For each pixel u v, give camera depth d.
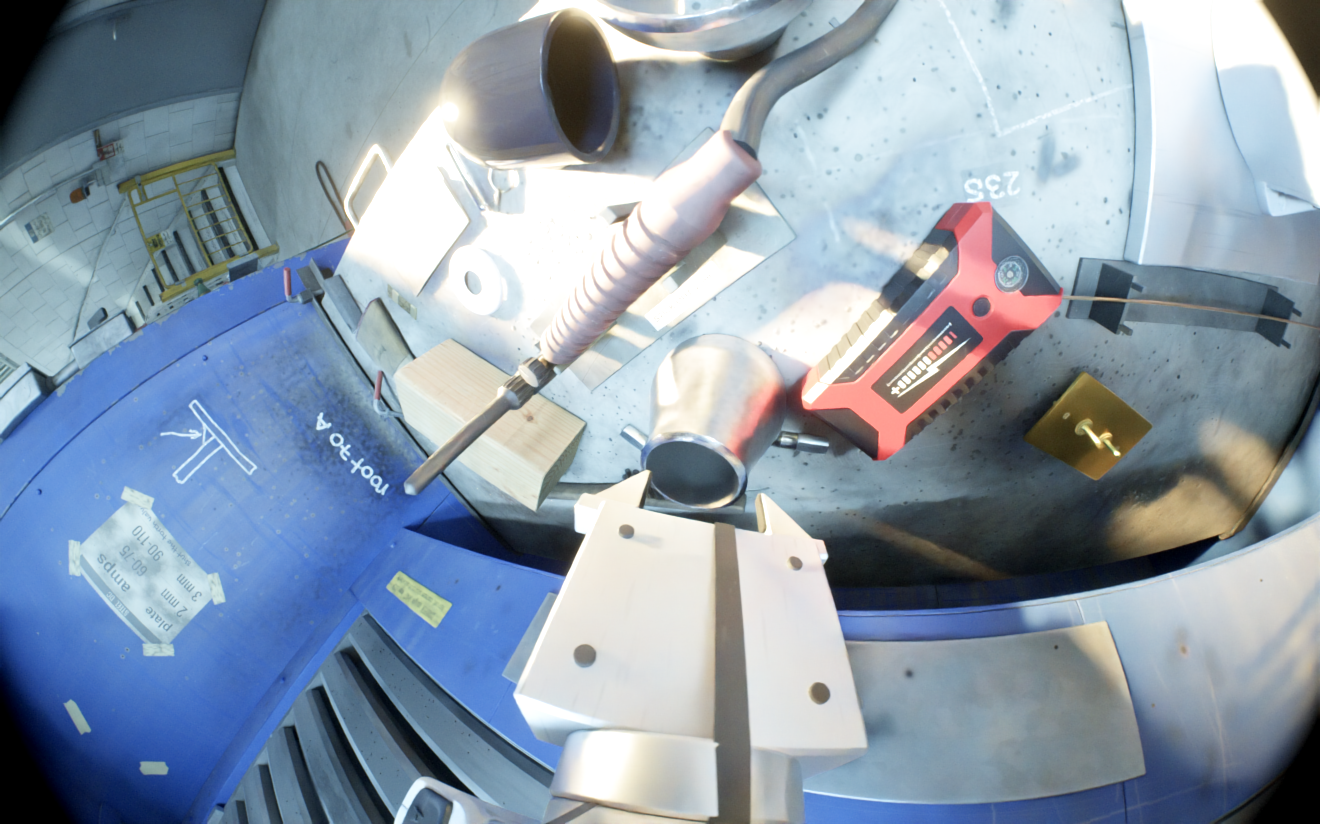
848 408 0.205
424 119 0.987
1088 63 0.060
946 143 0.128
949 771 0.086
